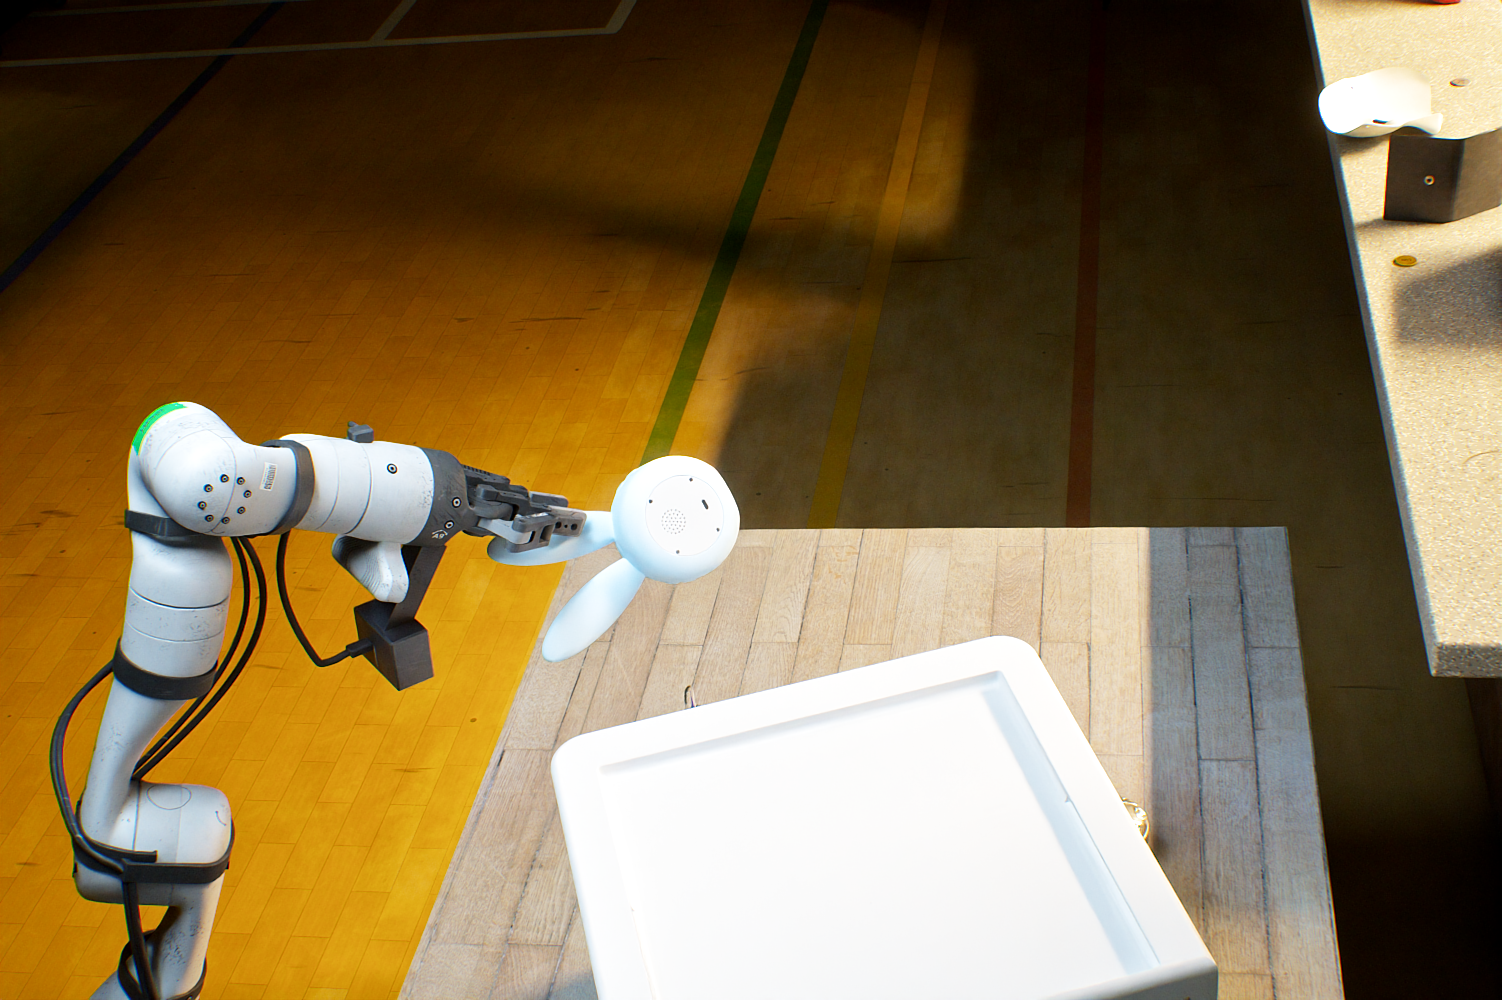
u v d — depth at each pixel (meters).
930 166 4.536
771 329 3.979
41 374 4.203
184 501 1.271
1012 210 4.296
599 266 4.312
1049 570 2.037
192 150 5.173
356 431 1.389
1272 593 1.961
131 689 1.349
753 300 4.092
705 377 3.849
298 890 2.778
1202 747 1.787
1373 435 3.401
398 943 2.667
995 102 4.798
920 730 1.484
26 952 2.740
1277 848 1.671
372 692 3.138
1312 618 3.008
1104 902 1.316
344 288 4.374
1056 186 4.369
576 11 5.717
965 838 1.382
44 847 2.920
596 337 4.040
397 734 3.042
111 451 3.889
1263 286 3.882
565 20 5.664
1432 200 2.127
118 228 4.804
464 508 1.425
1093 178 4.378
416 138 5.055
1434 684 2.850
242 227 4.719
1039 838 1.374
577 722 1.924
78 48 5.983
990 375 3.724
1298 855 1.661
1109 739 1.811
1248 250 4.014
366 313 4.258
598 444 3.688
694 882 1.379
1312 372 3.595
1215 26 5.034
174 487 1.268
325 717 3.099
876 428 3.616
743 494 3.486
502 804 1.837
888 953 1.302
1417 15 2.631
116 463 3.847
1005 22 5.234
